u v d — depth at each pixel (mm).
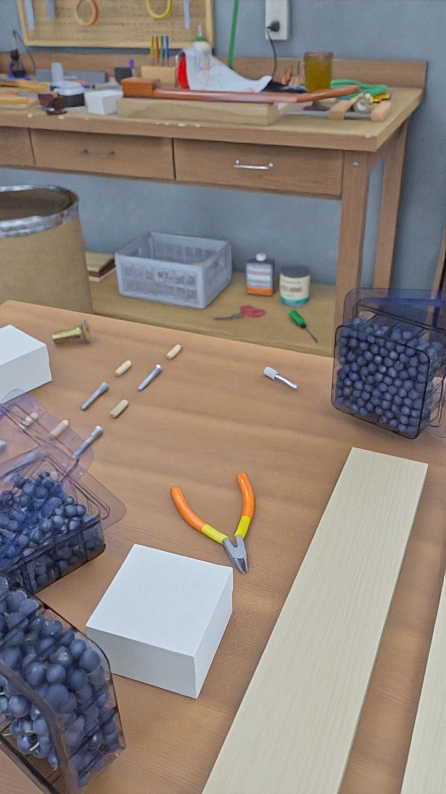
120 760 441
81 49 2597
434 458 690
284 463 691
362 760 436
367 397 702
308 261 2675
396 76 2191
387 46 2172
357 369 695
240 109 1794
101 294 2597
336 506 610
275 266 2746
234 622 529
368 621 505
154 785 427
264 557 585
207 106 1826
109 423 760
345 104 1881
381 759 437
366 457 667
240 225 2713
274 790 405
